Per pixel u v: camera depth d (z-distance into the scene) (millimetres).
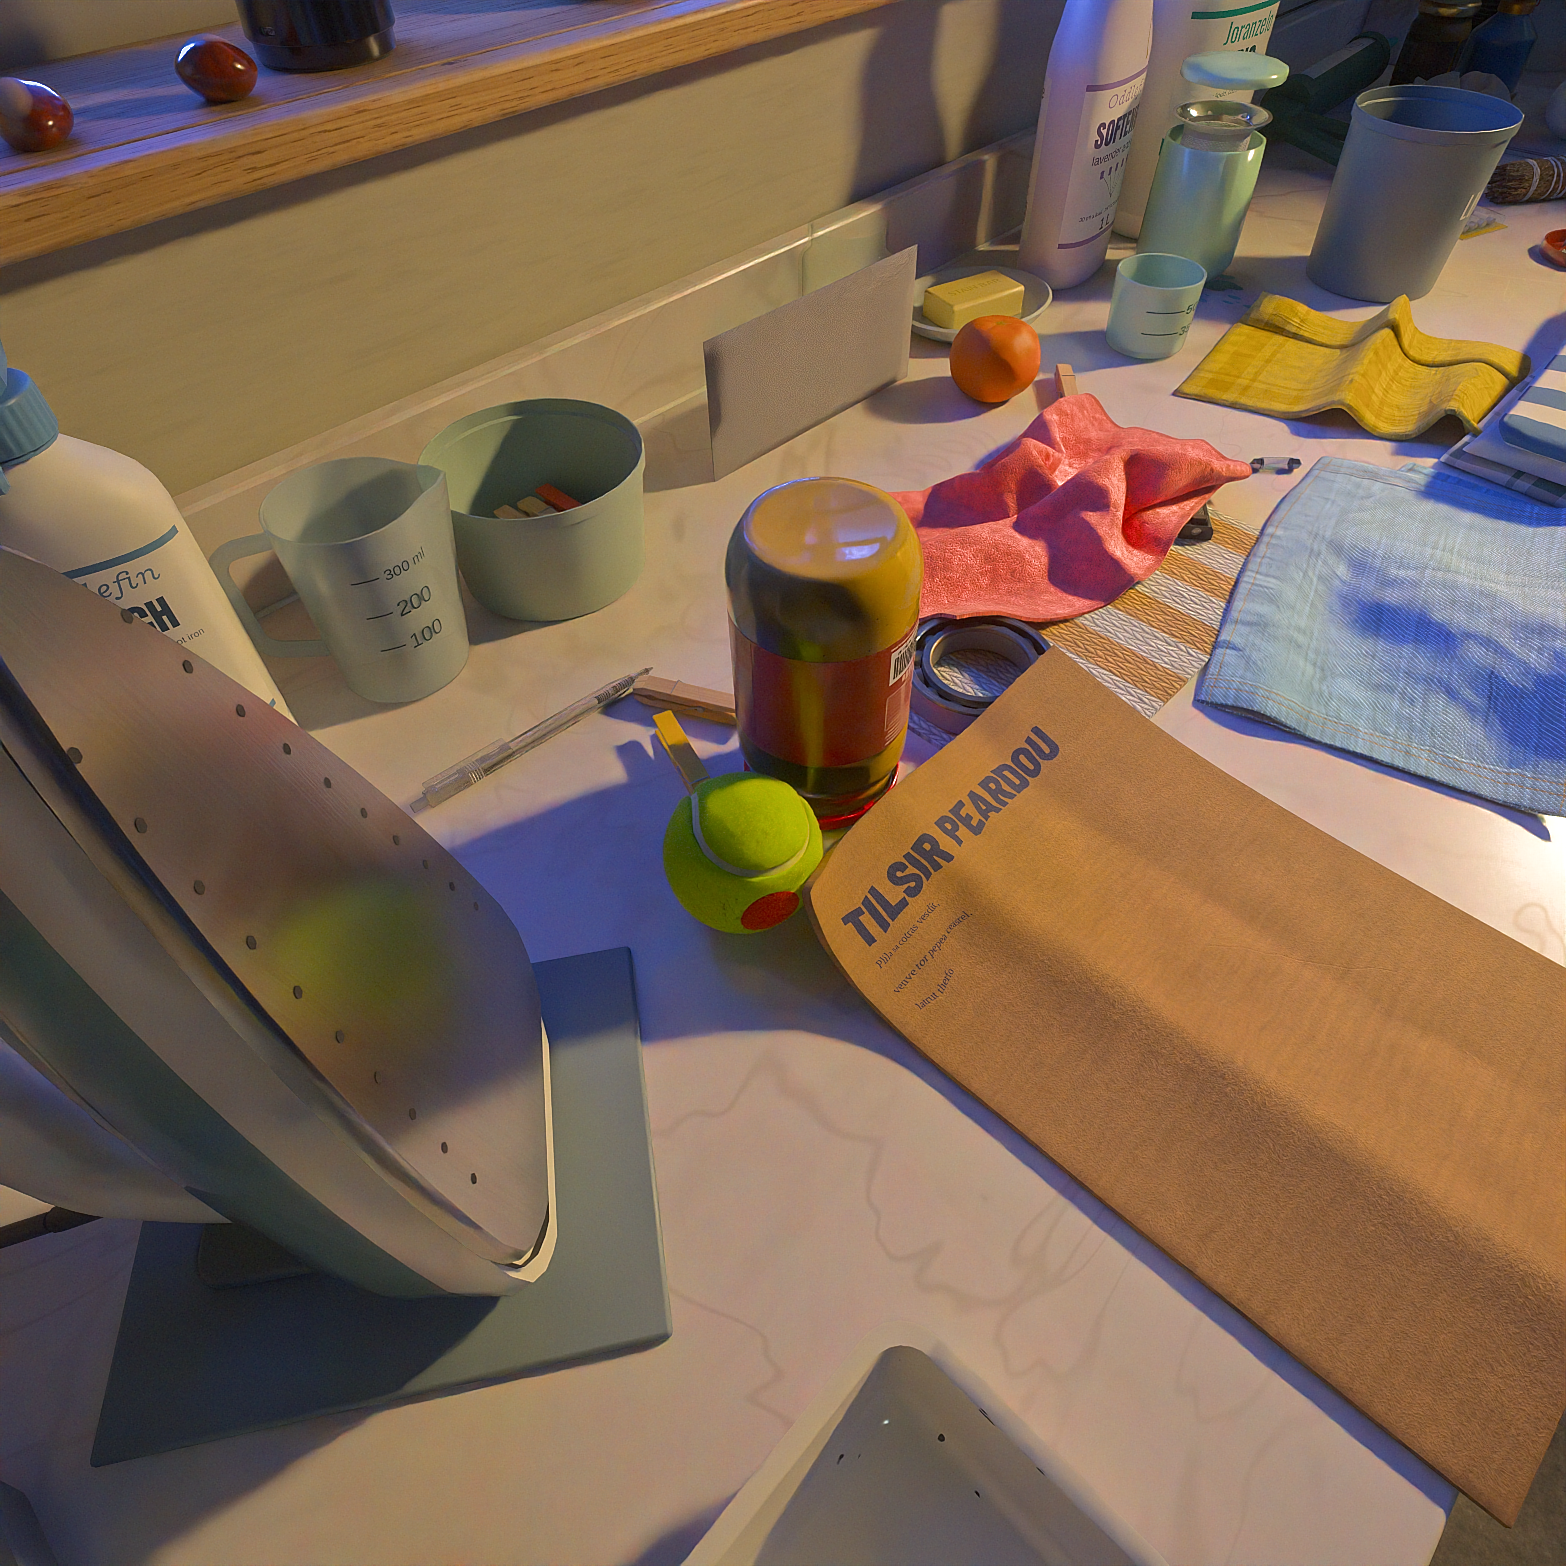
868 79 731
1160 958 400
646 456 678
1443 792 468
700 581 586
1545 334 768
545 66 526
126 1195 305
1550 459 600
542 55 524
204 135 439
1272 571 569
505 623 564
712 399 613
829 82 706
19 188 401
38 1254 345
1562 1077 371
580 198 612
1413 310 800
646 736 503
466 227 569
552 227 608
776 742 418
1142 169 859
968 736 471
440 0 603
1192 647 534
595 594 558
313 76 498
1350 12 1202
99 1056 211
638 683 513
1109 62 714
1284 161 1030
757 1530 271
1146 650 533
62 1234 349
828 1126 369
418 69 508
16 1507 283
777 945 421
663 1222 347
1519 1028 384
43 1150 280
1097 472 574
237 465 544
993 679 521
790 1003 402
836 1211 349
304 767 243
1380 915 419
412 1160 239
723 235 708
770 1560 283
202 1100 219
